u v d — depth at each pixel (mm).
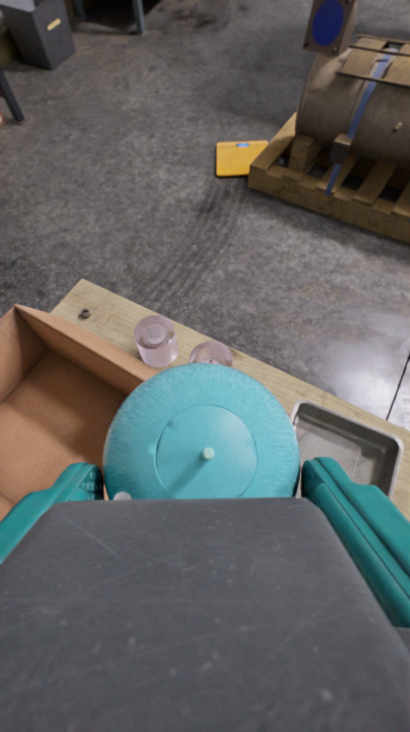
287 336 1436
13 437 521
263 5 2887
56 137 2222
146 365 519
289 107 2219
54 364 576
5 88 2156
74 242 1772
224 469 104
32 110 2383
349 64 1390
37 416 535
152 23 2877
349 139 1486
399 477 466
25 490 484
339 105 1459
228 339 1447
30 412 539
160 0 3057
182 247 1709
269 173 1763
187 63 2558
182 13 2924
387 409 1266
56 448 509
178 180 1953
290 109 2208
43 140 2214
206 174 1963
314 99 1493
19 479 492
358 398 1292
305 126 1586
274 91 2315
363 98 1402
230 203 1837
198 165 2005
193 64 2546
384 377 1325
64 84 2520
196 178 1952
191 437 107
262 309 1507
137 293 1591
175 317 1515
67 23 2579
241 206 1821
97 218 1846
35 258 1736
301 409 502
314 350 1398
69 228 1823
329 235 1686
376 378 1325
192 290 1579
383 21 2613
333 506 93
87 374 564
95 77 2542
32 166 2094
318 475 111
